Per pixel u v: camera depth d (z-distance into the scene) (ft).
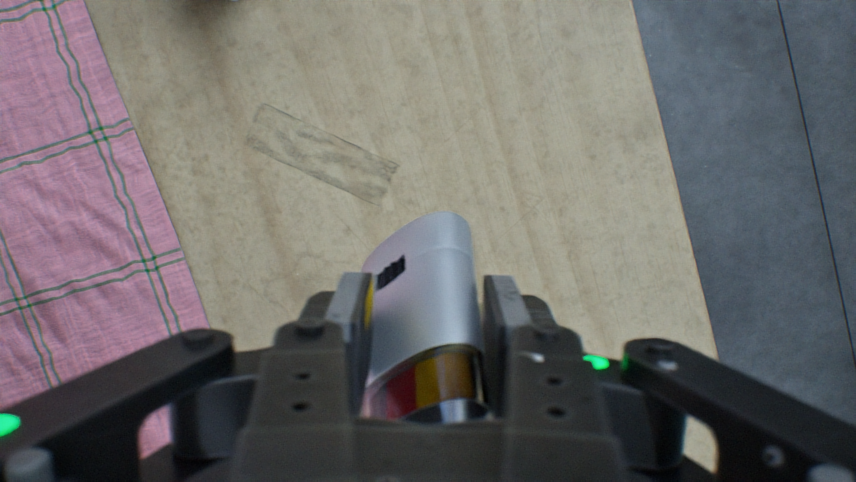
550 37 1.182
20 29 1.179
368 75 1.192
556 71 1.190
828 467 0.273
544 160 1.210
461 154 1.209
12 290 1.240
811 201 4.177
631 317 1.248
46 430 0.291
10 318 1.247
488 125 1.202
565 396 0.295
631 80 1.191
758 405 0.324
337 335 0.402
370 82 1.193
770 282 4.246
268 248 1.233
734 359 4.313
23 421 0.298
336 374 0.312
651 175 1.213
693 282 1.239
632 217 1.223
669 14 4.031
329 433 0.246
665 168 1.212
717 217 4.192
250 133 1.206
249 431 0.247
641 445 0.381
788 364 4.317
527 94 1.195
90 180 1.213
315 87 1.195
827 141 4.128
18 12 1.175
